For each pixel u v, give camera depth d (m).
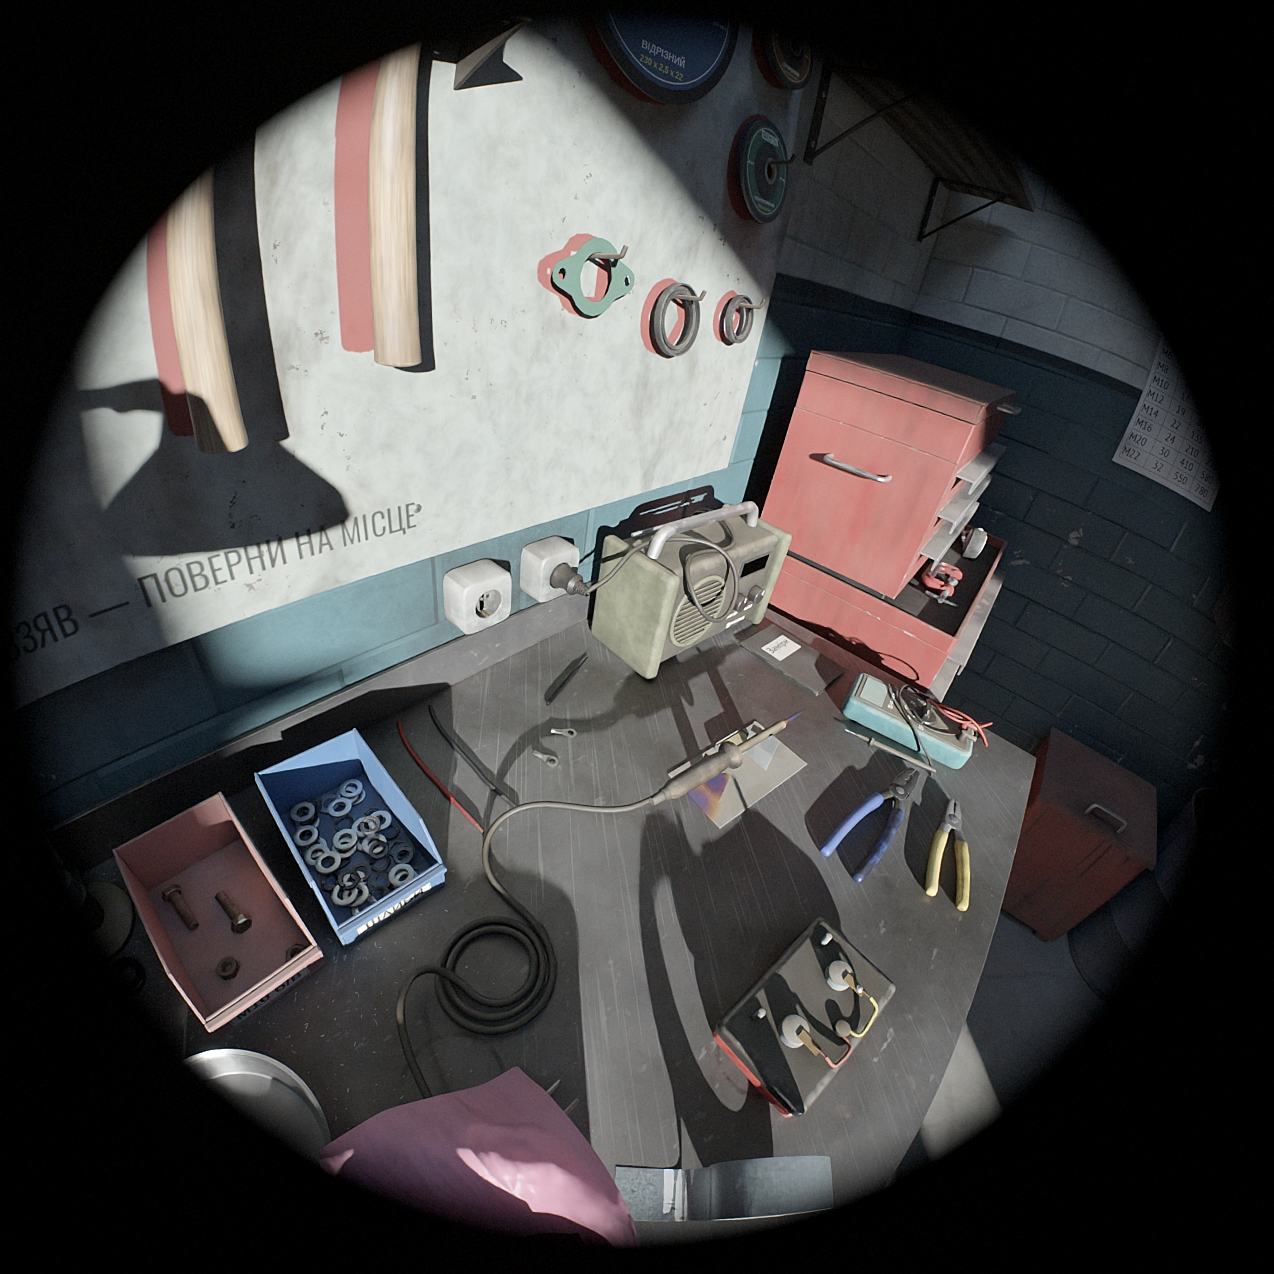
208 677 0.471
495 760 0.635
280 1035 0.371
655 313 0.610
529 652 0.807
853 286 1.072
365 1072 0.365
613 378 0.640
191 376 0.284
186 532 0.371
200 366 0.282
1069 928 1.358
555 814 0.588
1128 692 1.382
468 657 0.724
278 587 0.451
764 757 0.678
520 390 0.547
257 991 0.362
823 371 0.895
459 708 0.694
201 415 0.298
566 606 0.840
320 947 0.435
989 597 1.174
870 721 0.772
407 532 0.528
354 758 0.564
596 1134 0.358
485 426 0.536
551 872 0.533
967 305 1.333
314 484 0.433
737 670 0.848
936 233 1.296
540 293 0.505
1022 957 1.396
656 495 0.898
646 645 0.763
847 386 0.879
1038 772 1.438
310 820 0.521
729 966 0.480
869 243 1.035
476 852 0.537
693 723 0.736
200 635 0.447
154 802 0.465
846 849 0.604
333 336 0.385
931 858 0.594
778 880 0.561
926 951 0.510
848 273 1.028
